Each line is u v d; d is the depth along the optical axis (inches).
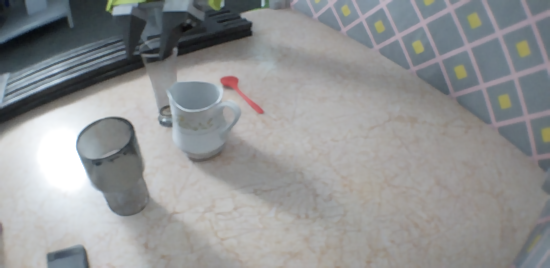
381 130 21.90
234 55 30.05
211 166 19.50
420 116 23.12
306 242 15.53
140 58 28.06
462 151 20.11
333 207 17.13
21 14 128.37
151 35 28.52
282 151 20.45
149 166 19.45
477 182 17.87
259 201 17.53
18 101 23.00
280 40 32.50
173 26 15.26
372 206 17.07
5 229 14.89
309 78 26.93
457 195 17.22
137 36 17.05
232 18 33.49
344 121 22.66
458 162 19.33
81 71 25.68
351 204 17.24
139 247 15.12
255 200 17.59
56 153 20.16
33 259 13.73
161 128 22.18
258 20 36.73
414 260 14.28
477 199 16.83
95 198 17.38
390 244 15.14
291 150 20.51
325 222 16.41
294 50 30.80
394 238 15.40
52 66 27.51
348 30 33.19
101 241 15.20
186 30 16.19
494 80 20.52
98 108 24.12
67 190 17.70
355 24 31.97
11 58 107.93
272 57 29.69
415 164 19.36
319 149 20.56
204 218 16.66
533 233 13.13
